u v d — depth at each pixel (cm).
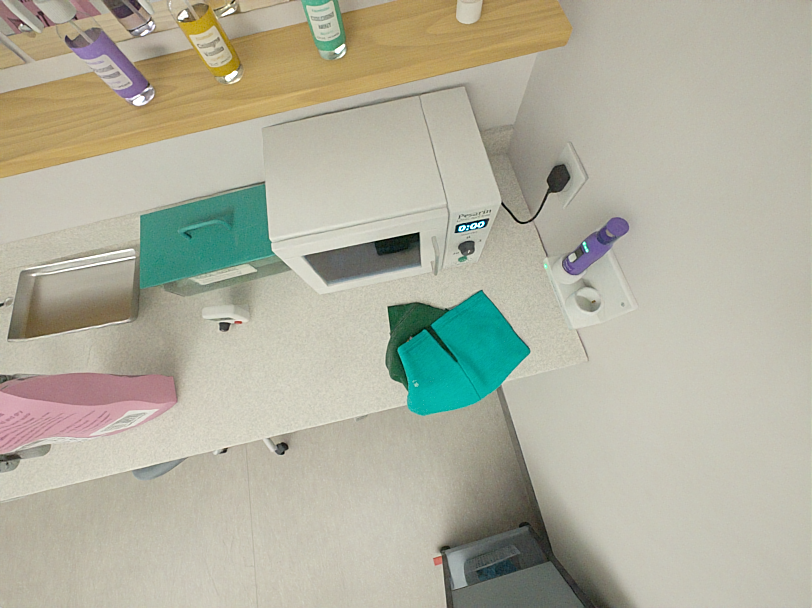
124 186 62.7
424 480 138.3
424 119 51.0
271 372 64.8
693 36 30.3
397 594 127.4
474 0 38.6
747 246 29.9
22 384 40.2
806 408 28.3
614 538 69.1
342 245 49.0
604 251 44.6
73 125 40.6
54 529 142.4
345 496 138.5
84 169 57.2
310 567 131.9
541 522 123.1
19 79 42.5
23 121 41.3
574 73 47.5
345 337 65.9
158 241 62.9
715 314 34.6
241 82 40.8
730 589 41.3
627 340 49.8
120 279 72.9
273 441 146.9
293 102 40.7
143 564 136.2
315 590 129.6
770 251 28.2
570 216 57.2
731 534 39.2
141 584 134.2
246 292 70.2
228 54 37.8
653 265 41.4
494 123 68.8
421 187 47.4
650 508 54.0
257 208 63.6
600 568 80.0
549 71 53.4
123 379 54.5
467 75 56.6
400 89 56.3
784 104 25.0
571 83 48.7
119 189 63.1
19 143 40.3
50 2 30.5
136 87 38.7
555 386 81.2
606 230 42.5
